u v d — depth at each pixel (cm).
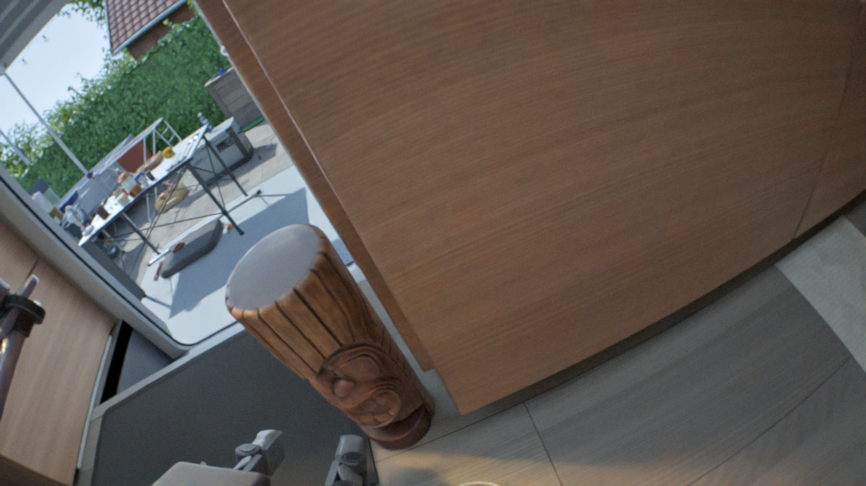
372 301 54.5
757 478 24.0
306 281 21.8
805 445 22.8
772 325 30.3
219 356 59.5
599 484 30.6
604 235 20.1
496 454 36.2
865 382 21.4
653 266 23.4
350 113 12.5
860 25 9.3
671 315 36.5
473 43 11.4
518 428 36.8
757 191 20.2
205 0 11.7
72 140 440.8
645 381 34.1
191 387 57.7
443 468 37.3
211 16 12.3
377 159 14.1
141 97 443.4
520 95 13.2
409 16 10.3
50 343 62.1
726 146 16.7
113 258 383.9
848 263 27.9
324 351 25.2
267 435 19.3
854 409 21.1
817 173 20.1
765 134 16.3
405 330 30.6
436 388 42.9
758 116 15.2
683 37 11.6
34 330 58.7
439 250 18.2
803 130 16.4
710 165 17.6
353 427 43.1
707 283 27.4
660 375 33.7
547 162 15.8
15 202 54.7
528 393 38.5
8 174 58.5
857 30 9.7
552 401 37.0
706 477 26.5
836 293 27.5
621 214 19.1
